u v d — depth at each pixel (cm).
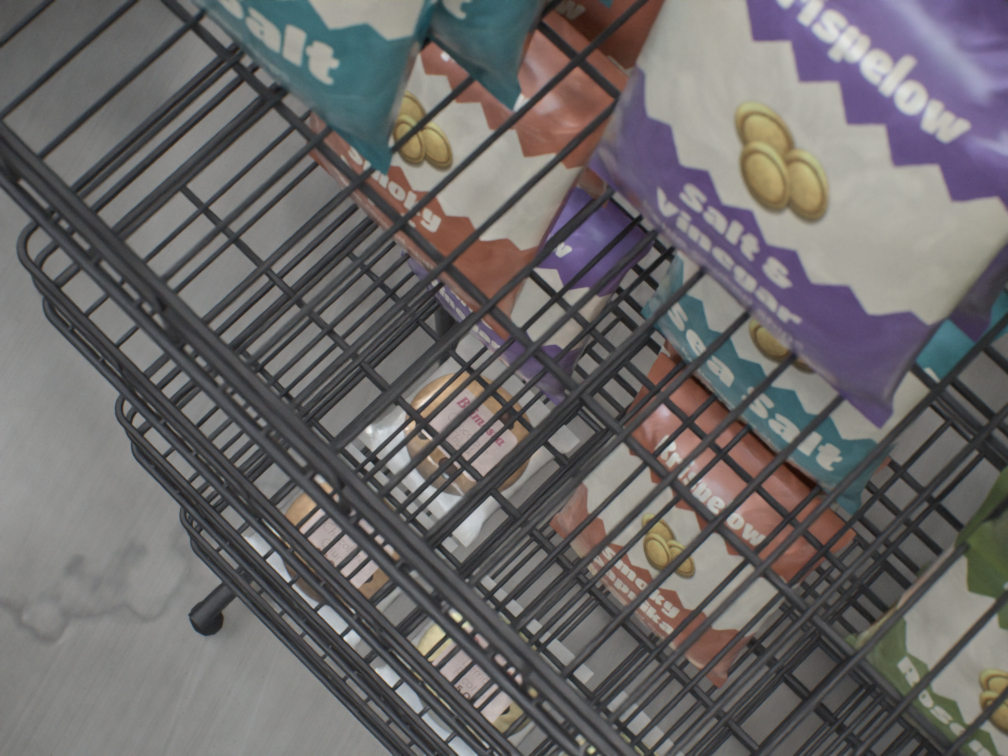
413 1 71.1
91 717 188.5
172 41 81.5
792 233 68.8
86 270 79.2
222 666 189.7
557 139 94.4
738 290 73.7
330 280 199.0
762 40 65.8
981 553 76.2
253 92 203.9
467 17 75.0
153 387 99.5
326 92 75.0
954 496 193.7
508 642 68.4
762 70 66.2
